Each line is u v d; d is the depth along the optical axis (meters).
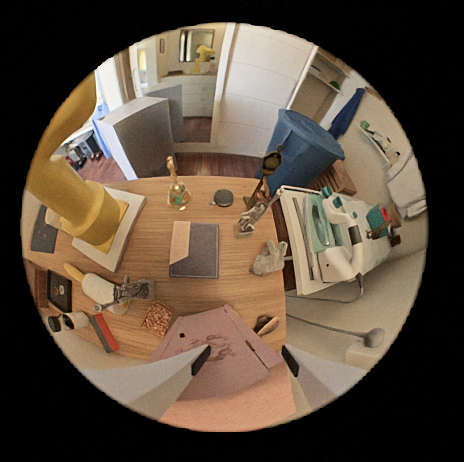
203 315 0.192
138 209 0.265
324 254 0.279
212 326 0.135
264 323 0.212
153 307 0.194
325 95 0.978
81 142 1.031
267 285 0.260
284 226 1.372
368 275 0.584
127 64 0.361
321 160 0.778
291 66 0.517
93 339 0.140
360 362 0.057
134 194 0.276
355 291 0.423
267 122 1.210
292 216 0.384
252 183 0.351
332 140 0.803
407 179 0.318
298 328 0.301
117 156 0.877
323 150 0.680
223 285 0.249
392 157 0.469
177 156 1.534
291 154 0.893
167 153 1.126
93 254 0.208
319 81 0.795
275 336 0.218
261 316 0.234
